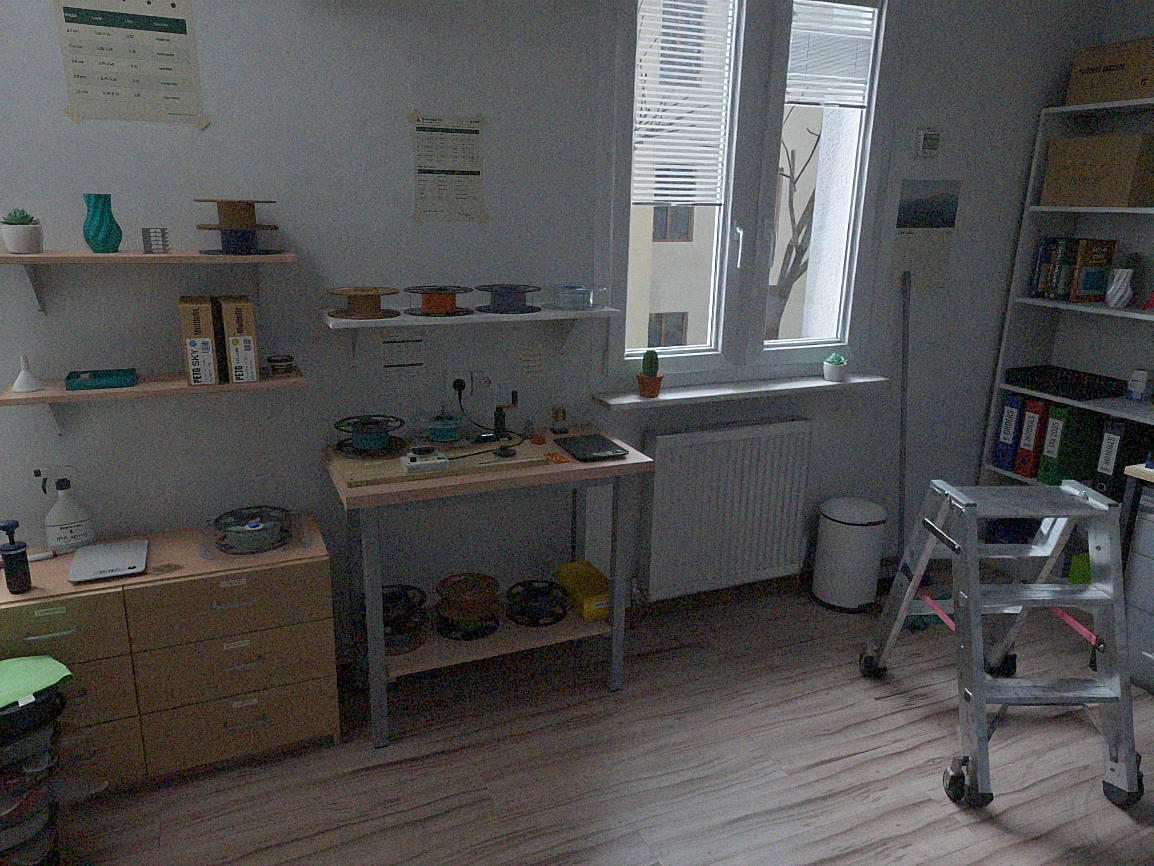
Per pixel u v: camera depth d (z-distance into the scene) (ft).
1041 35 10.747
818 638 10.214
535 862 6.737
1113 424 10.457
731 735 8.350
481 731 8.329
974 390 11.952
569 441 8.612
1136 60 9.914
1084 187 10.543
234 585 7.235
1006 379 11.785
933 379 11.578
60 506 7.390
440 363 8.695
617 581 8.664
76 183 7.048
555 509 9.705
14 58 6.684
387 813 7.230
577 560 9.612
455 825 7.107
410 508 7.569
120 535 7.894
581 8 8.335
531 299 8.914
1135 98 9.957
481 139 8.268
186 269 7.532
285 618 7.496
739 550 10.484
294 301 7.964
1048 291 11.337
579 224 8.912
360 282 8.161
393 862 6.715
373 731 8.019
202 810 7.244
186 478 7.993
